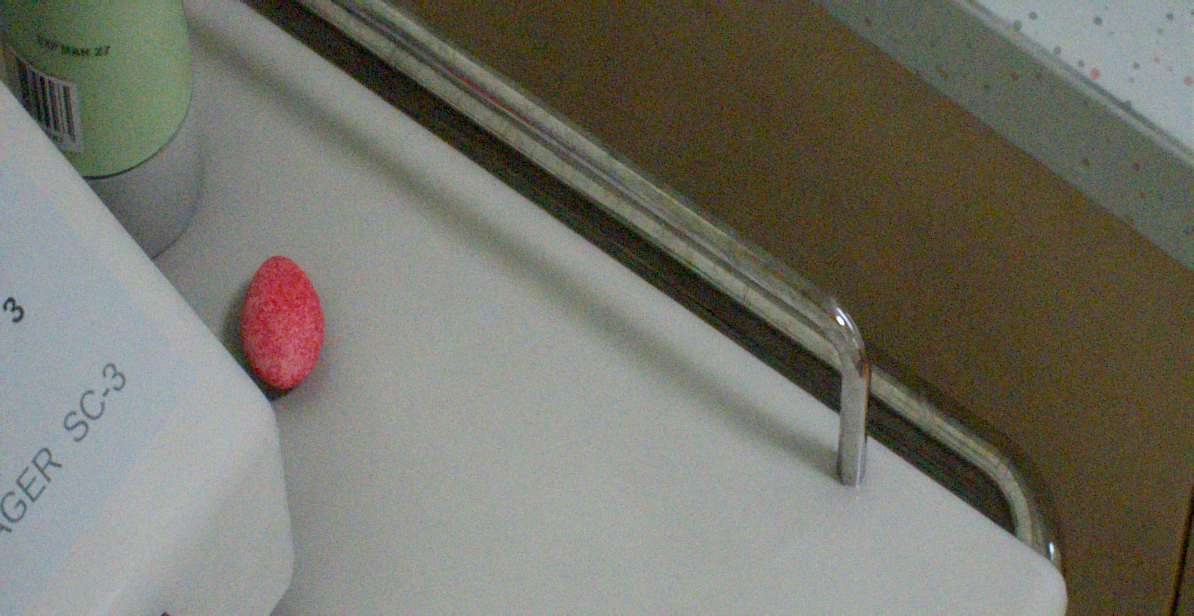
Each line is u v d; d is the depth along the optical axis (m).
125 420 0.520
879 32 0.664
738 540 0.575
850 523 0.577
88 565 0.510
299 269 0.600
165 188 0.605
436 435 0.590
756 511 0.579
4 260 0.522
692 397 0.594
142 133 0.590
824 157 0.720
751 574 0.571
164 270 0.614
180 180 0.609
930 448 0.669
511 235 0.617
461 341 0.602
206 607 0.534
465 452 0.588
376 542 0.576
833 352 0.680
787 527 0.577
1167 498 0.695
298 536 0.577
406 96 0.731
